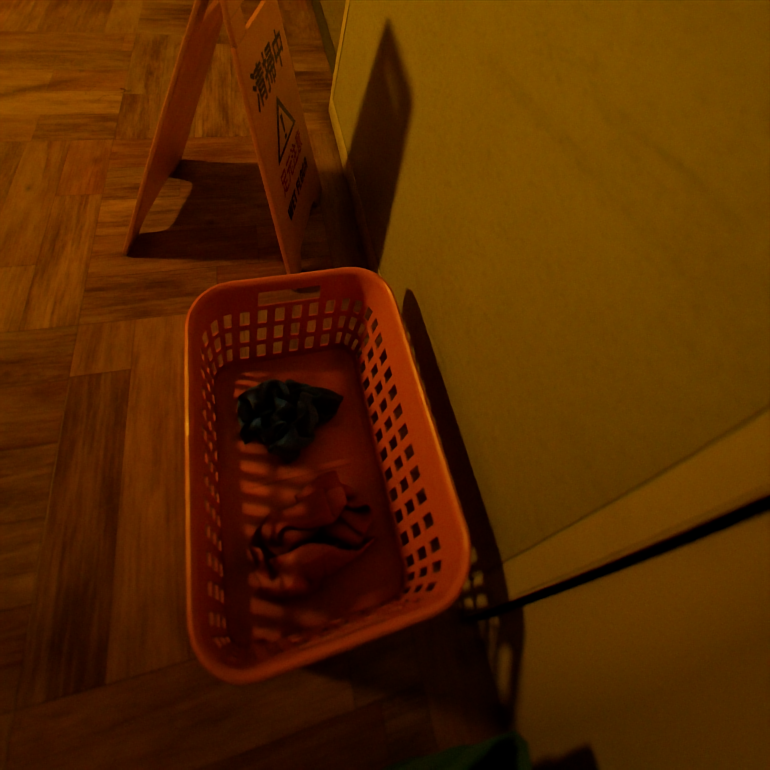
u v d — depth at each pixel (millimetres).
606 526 386
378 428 749
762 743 276
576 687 439
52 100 1201
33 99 1190
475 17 603
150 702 512
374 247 997
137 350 808
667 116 342
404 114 833
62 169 1053
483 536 579
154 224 1002
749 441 279
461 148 640
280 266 992
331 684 554
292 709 531
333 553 605
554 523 451
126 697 511
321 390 798
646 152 360
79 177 1047
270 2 815
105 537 615
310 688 548
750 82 285
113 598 572
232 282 712
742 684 291
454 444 656
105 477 665
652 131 354
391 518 687
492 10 566
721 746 301
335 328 840
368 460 751
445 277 685
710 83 310
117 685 516
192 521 492
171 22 1567
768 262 273
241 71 700
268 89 808
